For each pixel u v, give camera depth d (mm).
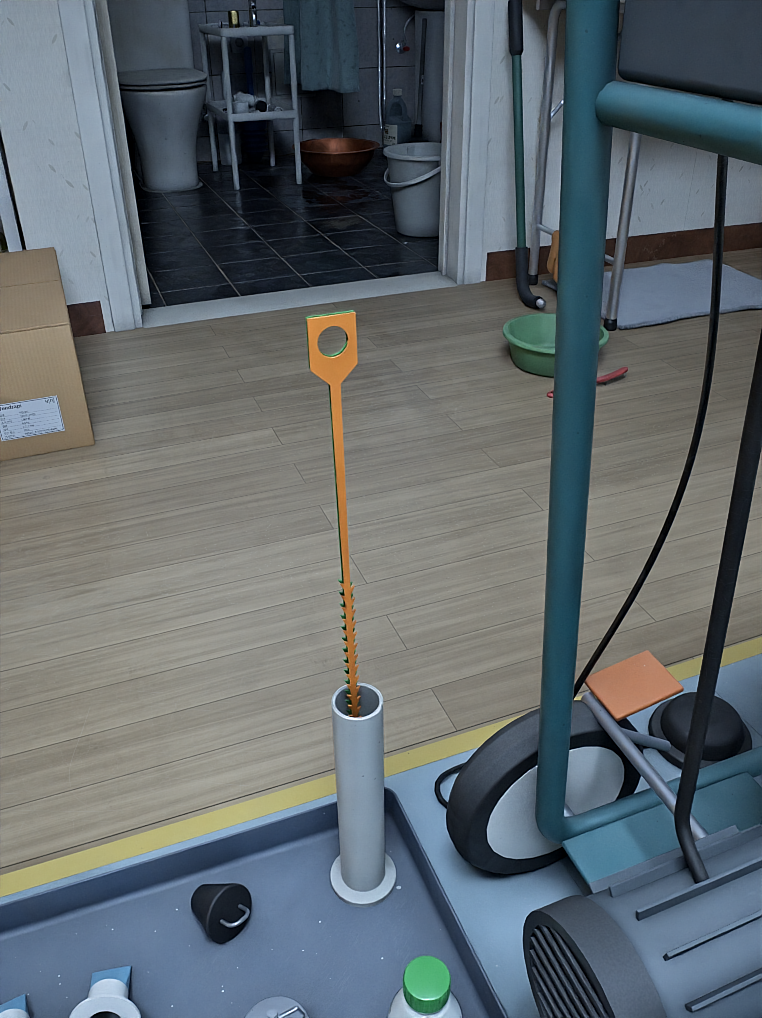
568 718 627
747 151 310
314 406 1696
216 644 1101
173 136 3257
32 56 1709
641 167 2368
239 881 807
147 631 1123
